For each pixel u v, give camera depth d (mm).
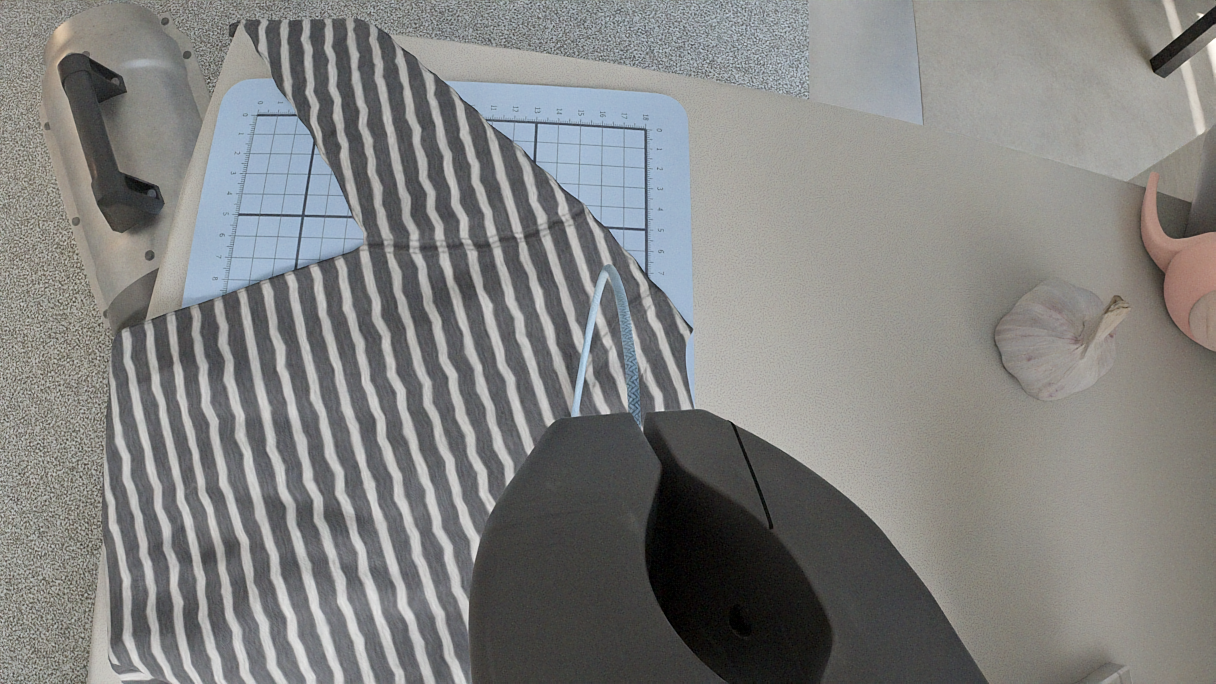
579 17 1399
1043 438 330
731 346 323
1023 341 308
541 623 91
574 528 109
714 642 132
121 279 866
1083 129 1500
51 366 1120
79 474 1086
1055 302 303
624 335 173
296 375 292
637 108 342
